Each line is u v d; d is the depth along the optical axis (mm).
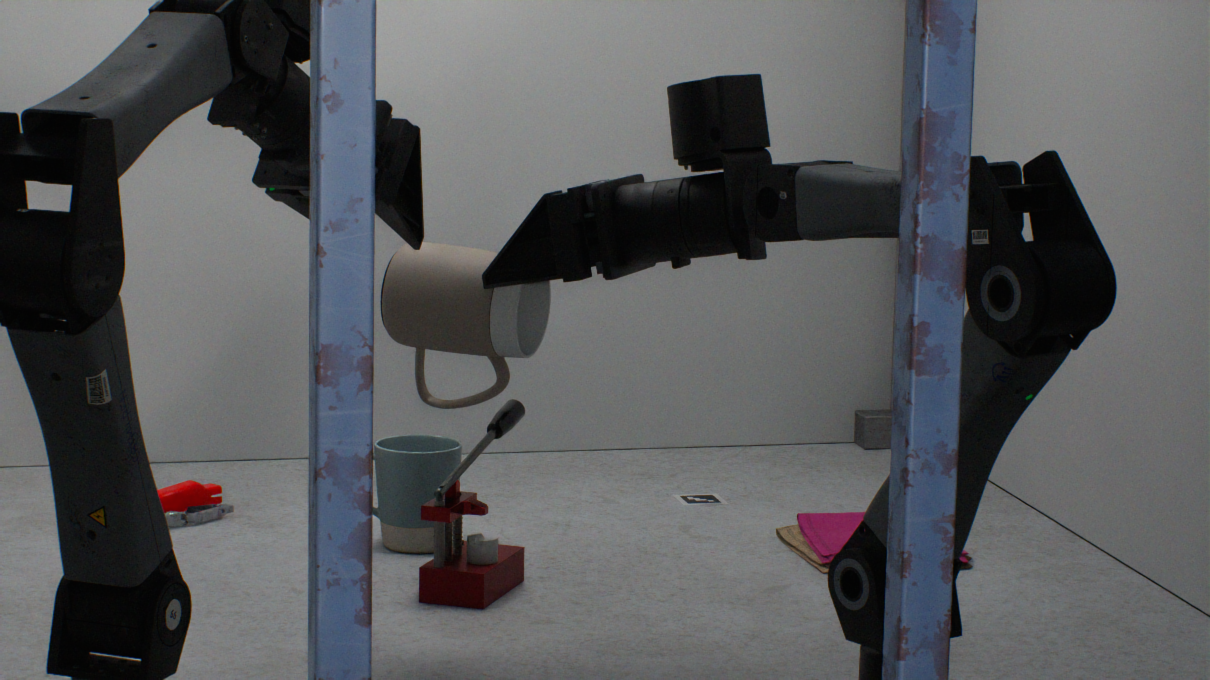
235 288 2932
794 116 3036
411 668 2246
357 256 494
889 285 3092
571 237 2189
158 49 1934
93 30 2856
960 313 521
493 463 2975
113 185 1836
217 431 2953
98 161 1817
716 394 3069
